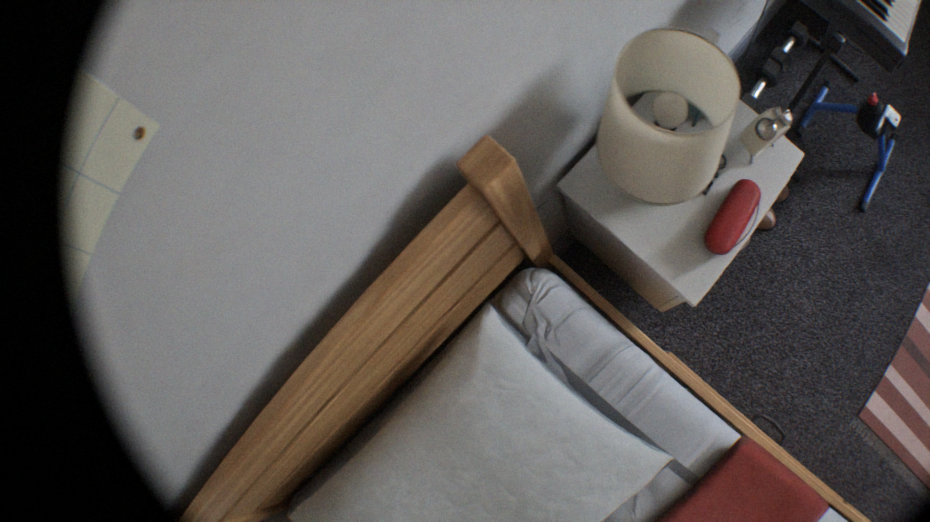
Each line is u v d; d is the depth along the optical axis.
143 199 0.209
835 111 1.311
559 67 0.582
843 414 1.100
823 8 0.694
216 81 0.218
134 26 0.139
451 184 0.577
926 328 1.119
